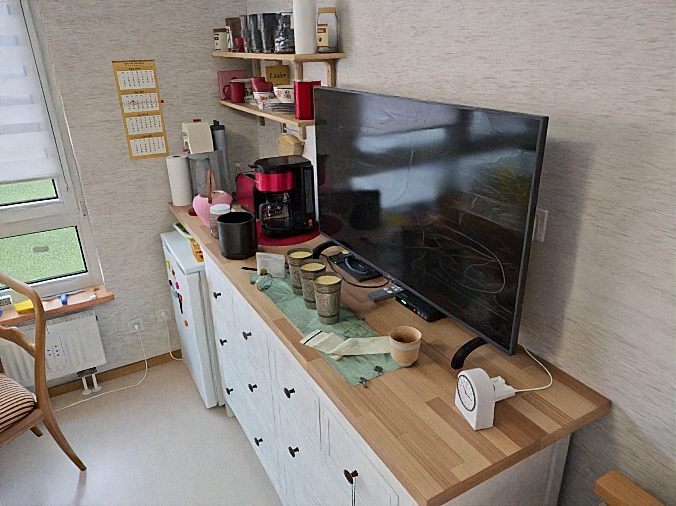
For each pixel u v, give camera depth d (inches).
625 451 46.89
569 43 43.08
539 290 51.64
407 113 54.96
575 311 48.35
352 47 72.21
